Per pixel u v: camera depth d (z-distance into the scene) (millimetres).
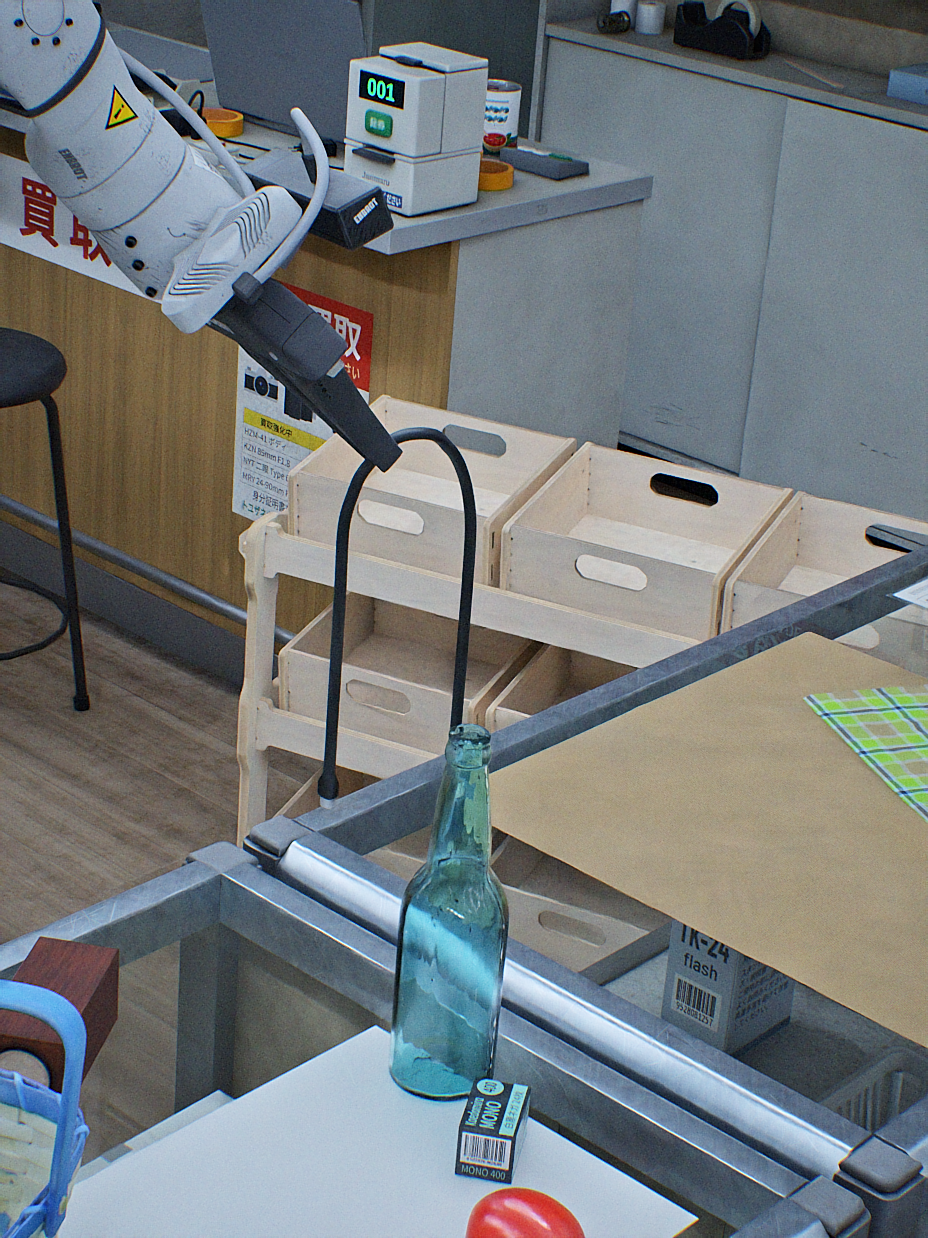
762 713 2150
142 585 4332
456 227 3603
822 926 1825
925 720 2158
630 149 5105
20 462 4484
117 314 4188
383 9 6046
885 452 4846
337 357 1322
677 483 5253
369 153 3558
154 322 4127
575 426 4000
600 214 3865
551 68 5193
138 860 3653
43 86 1220
